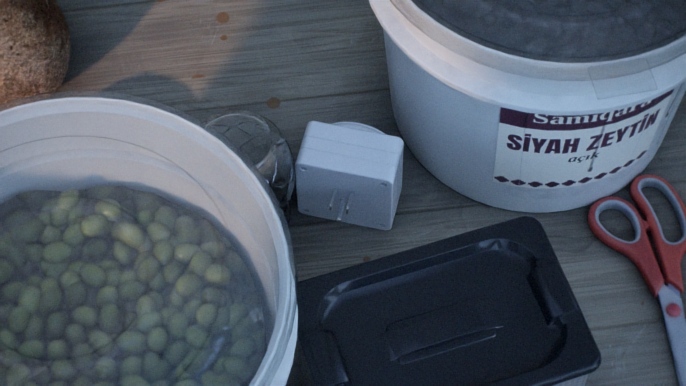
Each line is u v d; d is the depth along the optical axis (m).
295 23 1.283
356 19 1.284
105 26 1.285
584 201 1.175
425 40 1.037
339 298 1.010
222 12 1.290
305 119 1.232
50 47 1.181
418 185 1.199
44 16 1.178
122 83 1.254
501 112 1.054
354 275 1.009
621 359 1.118
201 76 1.256
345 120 1.231
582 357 0.975
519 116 1.052
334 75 1.254
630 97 1.022
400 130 1.216
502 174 1.133
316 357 0.976
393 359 0.986
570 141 1.077
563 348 0.979
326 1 1.295
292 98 1.243
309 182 1.143
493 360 0.986
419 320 0.996
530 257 1.019
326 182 1.137
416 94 1.117
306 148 1.130
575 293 1.147
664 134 1.181
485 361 0.985
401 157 1.141
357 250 1.169
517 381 0.968
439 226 1.179
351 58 1.263
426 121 1.135
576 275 1.155
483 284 1.014
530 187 1.142
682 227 1.166
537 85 1.013
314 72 1.256
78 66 1.263
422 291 1.012
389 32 1.055
